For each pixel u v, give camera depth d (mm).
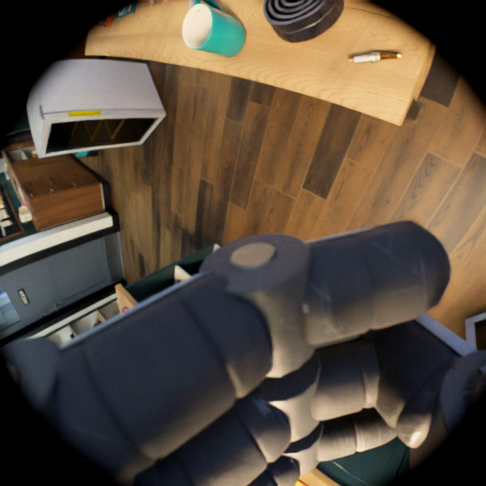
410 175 988
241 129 1417
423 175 956
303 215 1382
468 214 898
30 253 2237
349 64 340
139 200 2462
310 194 1309
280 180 1389
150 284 1451
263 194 1497
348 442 50
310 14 274
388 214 1105
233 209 1699
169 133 1811
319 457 51
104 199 2831
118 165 2482
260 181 1475
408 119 911
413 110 707
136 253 2993
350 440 50
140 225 2648
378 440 50
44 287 2615
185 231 2157
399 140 963
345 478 781
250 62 433
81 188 2510
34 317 2661
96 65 1372
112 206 2945
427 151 913
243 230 1716
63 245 2493
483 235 885
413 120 856
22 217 2217
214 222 1873
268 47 402
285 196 1408
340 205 1232
